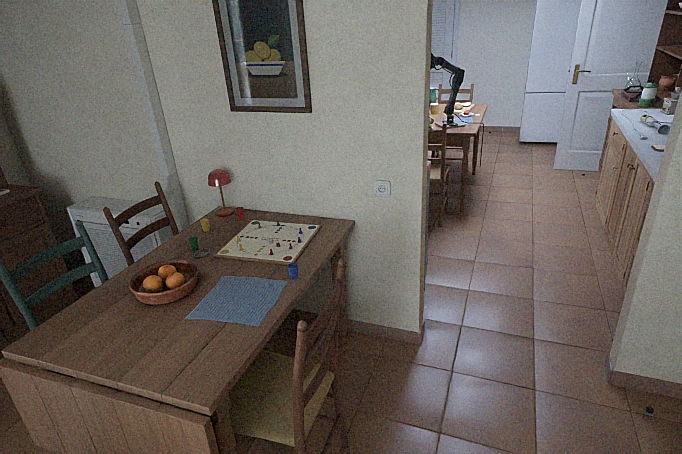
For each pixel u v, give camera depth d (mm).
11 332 2732
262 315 1672
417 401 2227
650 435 2000
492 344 2561
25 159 3124
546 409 2146
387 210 2293
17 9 2585
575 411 2128
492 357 2469
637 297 2036
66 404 1522
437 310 2871
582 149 4856
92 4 2394
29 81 2793
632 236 2699
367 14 1923
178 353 1515
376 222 2347
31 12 2559
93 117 2736
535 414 2126
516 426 2071
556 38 5320
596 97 4603
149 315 1720
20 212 2721
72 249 2052
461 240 3688
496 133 6526
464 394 2251
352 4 1928
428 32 1906
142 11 2305
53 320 1733
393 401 2236
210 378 1401
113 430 1485
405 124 2068
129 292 1876
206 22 2205
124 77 2524
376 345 2609
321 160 2305
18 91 2864
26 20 2596
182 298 1810
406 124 2066
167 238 2756
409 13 1863
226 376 1404
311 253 2078
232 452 1523
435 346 2572
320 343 1495
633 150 2908
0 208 2617
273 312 1686
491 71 6280
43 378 1503
